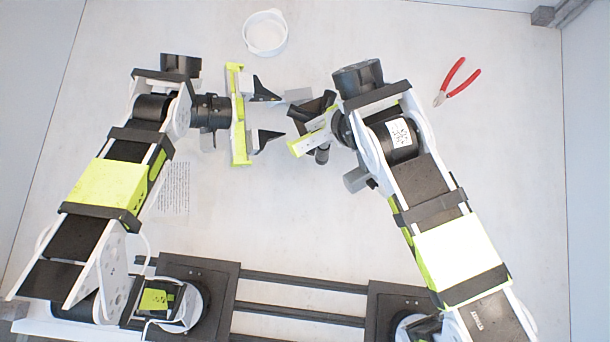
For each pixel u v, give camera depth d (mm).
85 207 381
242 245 818
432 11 947
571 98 859
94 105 896
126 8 957
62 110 894
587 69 818
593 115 782
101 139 877
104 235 365
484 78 903
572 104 853
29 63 807
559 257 806
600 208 732
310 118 654
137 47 931
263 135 606
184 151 867
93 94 903
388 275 801
